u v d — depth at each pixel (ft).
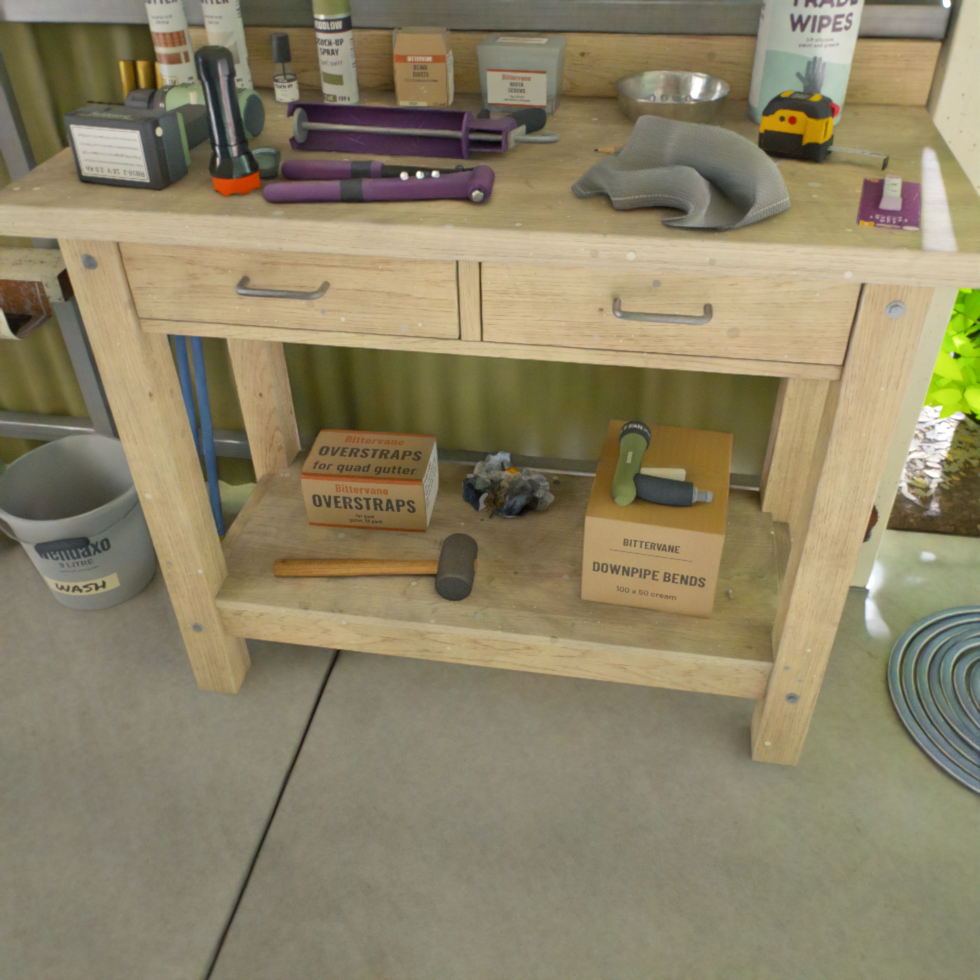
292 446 5.847
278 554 5.191
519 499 5.368
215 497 5.892
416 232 3.271
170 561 4.755
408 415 5.995
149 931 4.267
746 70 4.234
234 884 4.438
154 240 3.468
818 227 3.171
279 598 4.919
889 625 5.655
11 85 4.932
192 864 4.523
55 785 4.888
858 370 3.477
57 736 5.134
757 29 4.186
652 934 4.211
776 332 3.470
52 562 5.568
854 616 5.719
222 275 3.729
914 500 6.369
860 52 4.112
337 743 5.061
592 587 4.795
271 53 4.549
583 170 3.647
